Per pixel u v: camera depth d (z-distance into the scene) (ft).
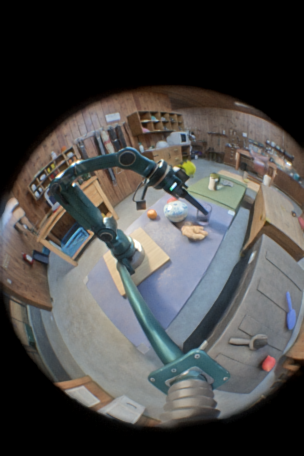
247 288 1.290
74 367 1.583
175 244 1.718
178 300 1.317
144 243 1.734
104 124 1.554
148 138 4.340
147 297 1.386
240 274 2.054
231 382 0.554
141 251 1.495
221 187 3.006
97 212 0.853
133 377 1.884
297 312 0.730
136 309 0.465
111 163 0.473
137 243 1.566
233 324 1.087
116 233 1.052
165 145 4.607
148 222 2.051
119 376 1.855
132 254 1.445
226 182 3.086
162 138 4.974
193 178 6.877
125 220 5.337
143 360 2.293
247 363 0.687
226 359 0.830
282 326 0.775
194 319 2.830
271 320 0.924
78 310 3.289
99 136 2.067
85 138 1.600
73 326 2.896
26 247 2.865
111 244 1.066
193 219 1.928
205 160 10.043
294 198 4.711
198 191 2.887
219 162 9.334
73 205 0.567
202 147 8.793
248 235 2.946
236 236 3.946
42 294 3.085
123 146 3.638
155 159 4.908
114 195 5.835
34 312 3.056
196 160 10.092
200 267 1.483
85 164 0.383
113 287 1.513
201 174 7.247
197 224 1.858
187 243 1.697
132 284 0.665
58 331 2.636
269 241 1.547
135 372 2.019
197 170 7.844
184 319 2.875
